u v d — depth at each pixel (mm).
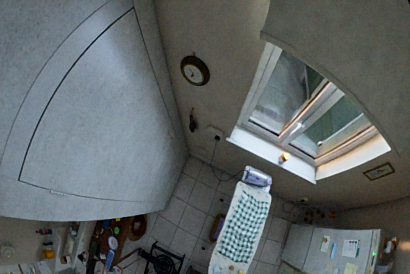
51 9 104
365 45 146
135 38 438
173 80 852
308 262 976
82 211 404
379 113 217
